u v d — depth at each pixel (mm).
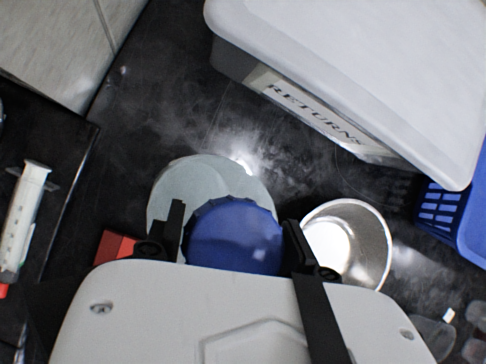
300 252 141
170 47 361
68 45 213
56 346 57
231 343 68
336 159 424
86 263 351
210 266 144
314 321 77
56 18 173
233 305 80
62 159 320
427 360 74
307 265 136
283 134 403
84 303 69
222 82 379
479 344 548
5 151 301
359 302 93
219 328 71
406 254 467
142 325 67
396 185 453
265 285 91
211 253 143
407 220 462
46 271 337
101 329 63
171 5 357
